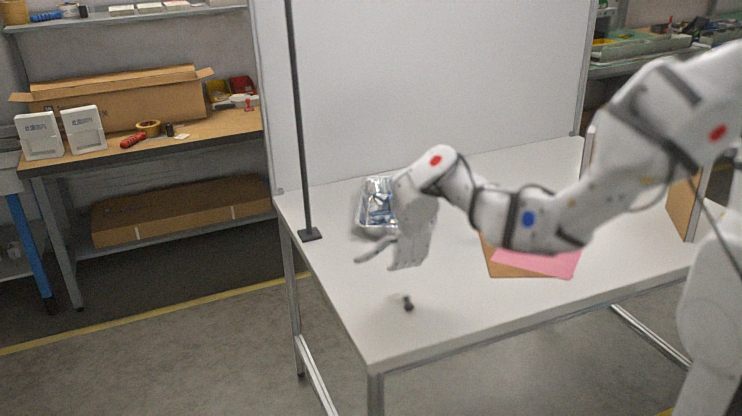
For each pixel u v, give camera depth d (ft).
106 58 9.531
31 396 7.422
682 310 3.534
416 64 6.405
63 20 8.593
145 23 9.534
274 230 10.940
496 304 4.590
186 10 9.038
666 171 2.711
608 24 12.363
